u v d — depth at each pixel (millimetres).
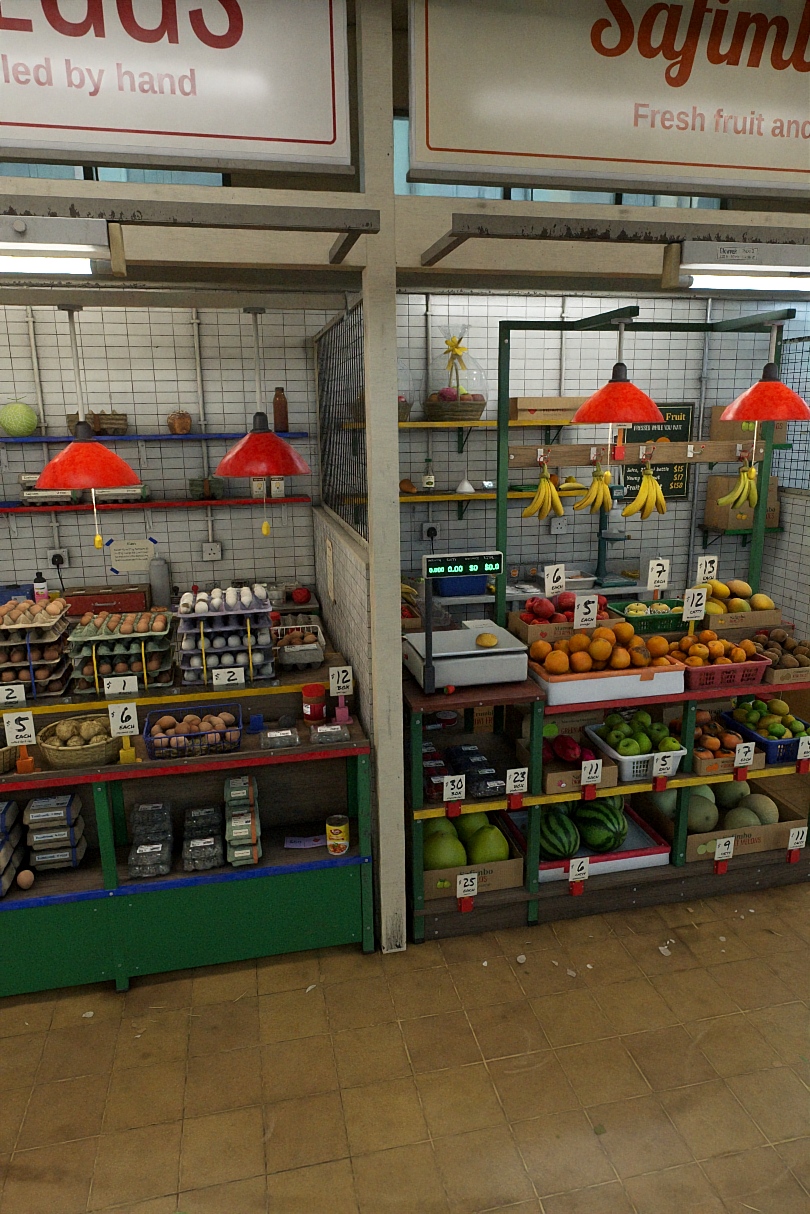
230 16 1868
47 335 3477
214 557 3821
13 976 2351
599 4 2039
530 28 2016
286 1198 1791
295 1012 2349
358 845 2581
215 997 2414
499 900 2672
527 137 2075
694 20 2099
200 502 3597
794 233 1893
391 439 2215
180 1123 1985
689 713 2706
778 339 2978
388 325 2143
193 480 3608
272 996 2415
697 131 2168
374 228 1687
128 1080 2116
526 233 1757
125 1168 1867
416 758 2487
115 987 2461
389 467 2232
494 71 2021
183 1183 1829
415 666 2596
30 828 2393
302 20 1902
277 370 3719
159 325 3565
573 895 2718
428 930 2650
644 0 2061
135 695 2518
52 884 2386
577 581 3973
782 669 2739
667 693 2655
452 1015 2330
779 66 2176
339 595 3055
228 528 3838
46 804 2435
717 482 4222
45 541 3670
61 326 3480
